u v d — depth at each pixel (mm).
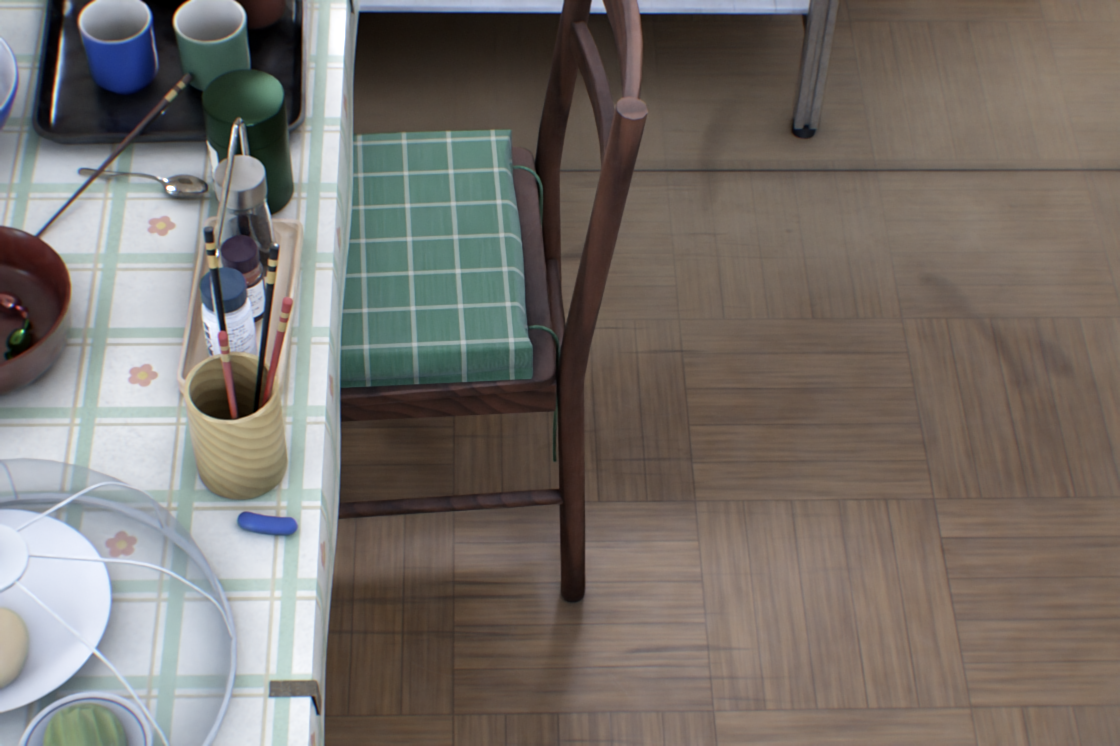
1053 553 2740
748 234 3085
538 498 2499
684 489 2786
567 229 3079
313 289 2003
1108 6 3439
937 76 3317
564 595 2662
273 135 1988
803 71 3110
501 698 2575
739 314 2985
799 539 2741
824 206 3127
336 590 2666
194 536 1818
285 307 1670
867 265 3054
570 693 2582
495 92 3259
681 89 3278
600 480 2791
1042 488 2807
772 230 3092
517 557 2708
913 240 3089
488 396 2337
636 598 2674
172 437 1885
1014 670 2625
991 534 2756
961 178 3174
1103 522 2775
